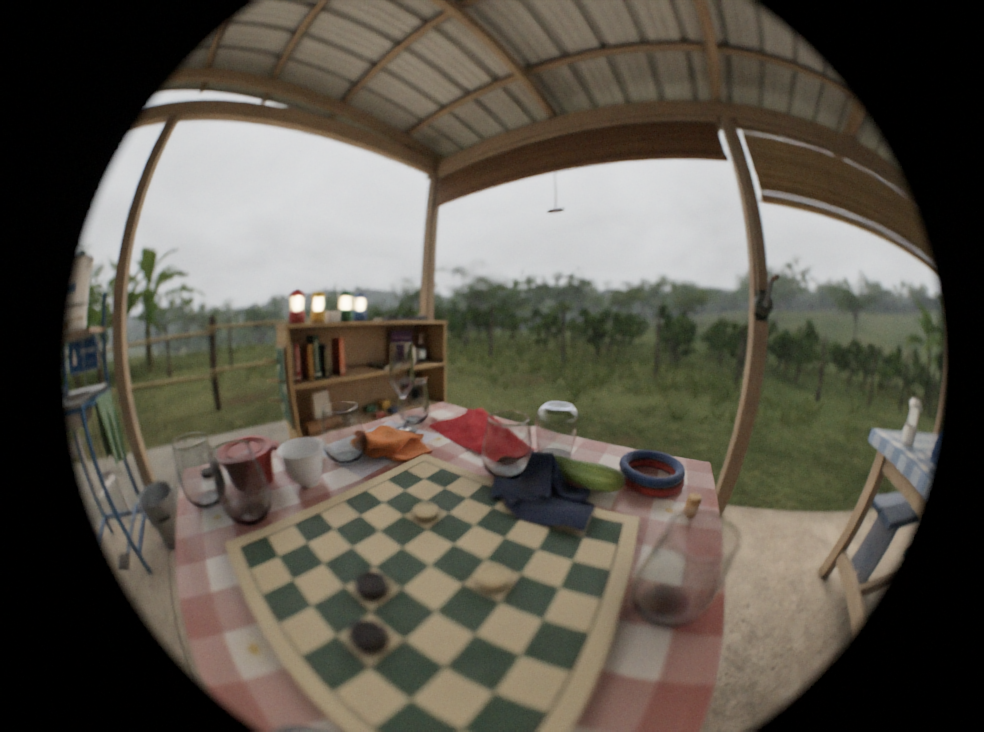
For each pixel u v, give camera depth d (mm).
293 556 193
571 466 426
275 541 202
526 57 908
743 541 838
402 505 336
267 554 178
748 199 793
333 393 1540
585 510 329
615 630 155
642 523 312
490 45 726
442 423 690
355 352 1654
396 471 424
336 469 417
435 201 2026
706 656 89
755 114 577
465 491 386
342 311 1332
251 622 88
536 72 991
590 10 439
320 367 1228
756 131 649
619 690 88
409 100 1264
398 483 389
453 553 258
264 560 167
